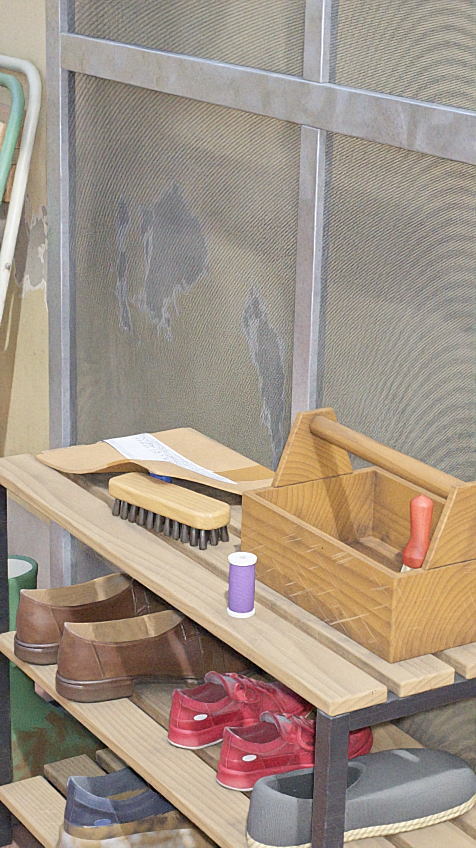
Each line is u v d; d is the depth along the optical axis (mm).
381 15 1856
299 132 2116
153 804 2055
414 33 1901
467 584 1613
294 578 1709
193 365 2307
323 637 1653
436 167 1901
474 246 1865
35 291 2822
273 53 2040
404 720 2006
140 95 2437
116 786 2099
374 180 1909
